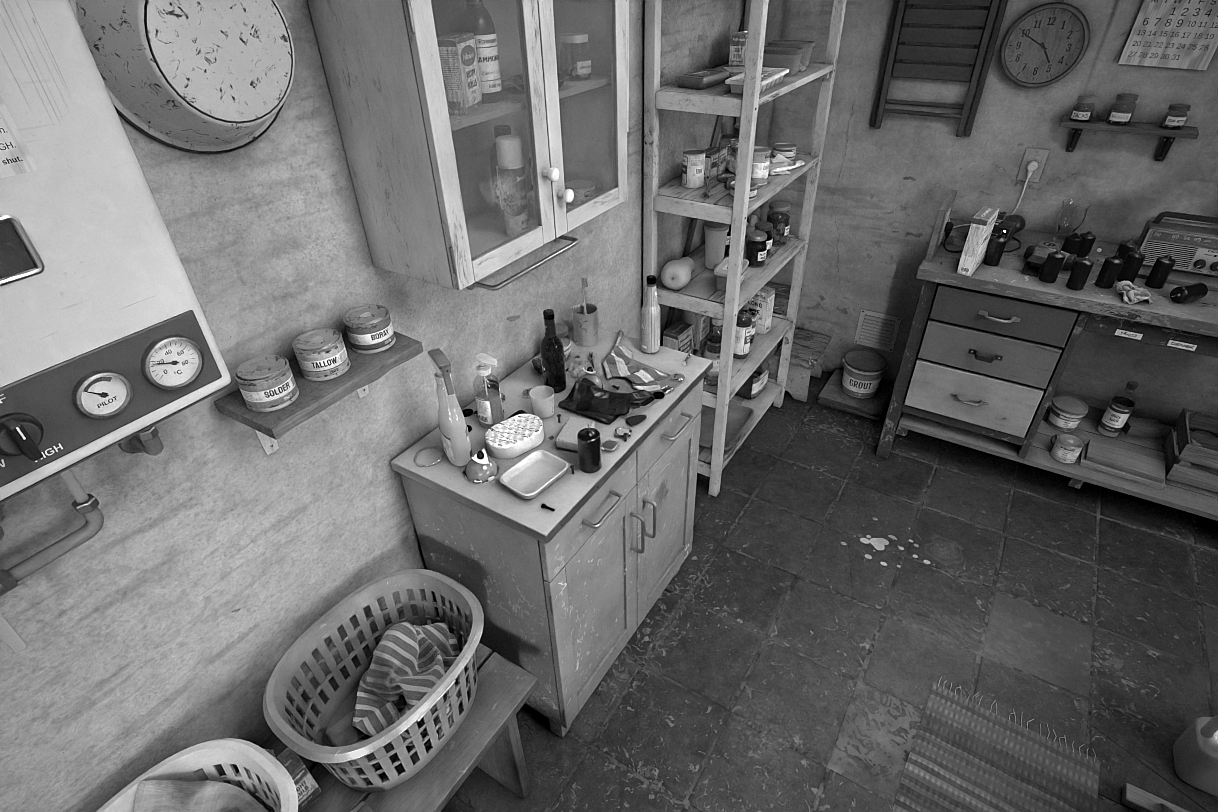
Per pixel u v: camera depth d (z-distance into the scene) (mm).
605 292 2125
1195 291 2027
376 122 1102
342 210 1217
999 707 1905
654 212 2150
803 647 2081
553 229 1393
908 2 2408
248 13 905
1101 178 2390
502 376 1789
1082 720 1868
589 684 1817
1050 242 2388
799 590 2263
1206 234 2148
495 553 1486
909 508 2574
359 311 1243
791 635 2118
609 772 1781
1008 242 2486
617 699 1952
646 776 1770
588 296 2043
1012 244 2469
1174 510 2534
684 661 2049
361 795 1320
